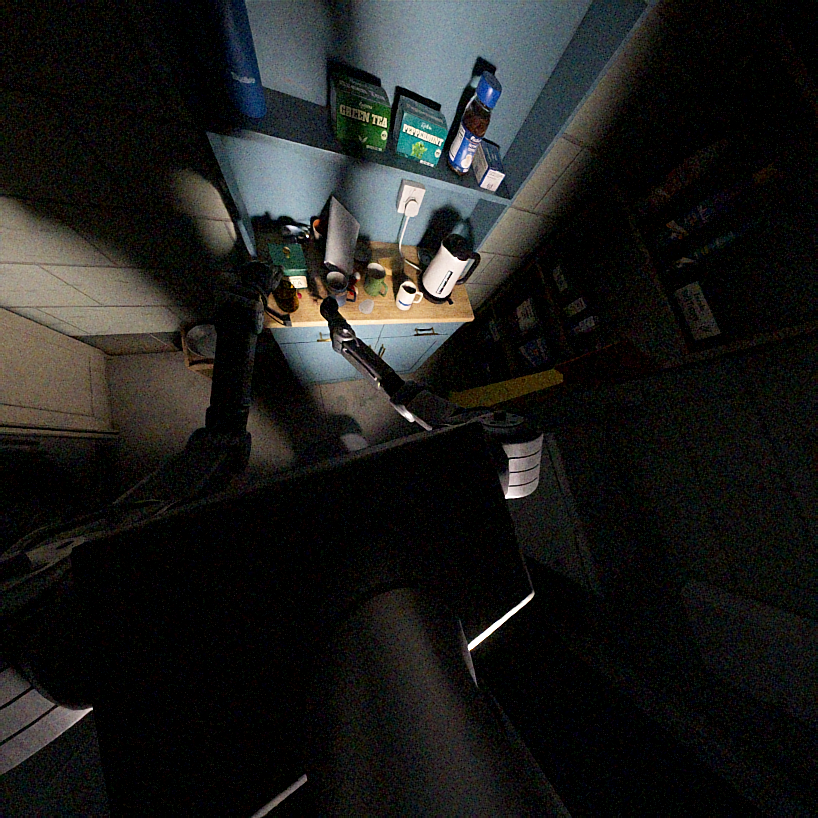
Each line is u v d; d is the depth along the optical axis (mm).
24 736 97
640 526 1260
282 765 99
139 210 614
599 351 747
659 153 805
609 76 567
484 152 612
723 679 1045
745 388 851
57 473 843
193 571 102
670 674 1244
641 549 1189
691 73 596
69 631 98
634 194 880
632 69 563
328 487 129
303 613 113
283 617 110
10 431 745
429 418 374
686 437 1025
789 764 899
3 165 471
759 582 899
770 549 860
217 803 89
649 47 530
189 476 256
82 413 976
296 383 1515
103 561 92
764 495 852
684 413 1017
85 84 404
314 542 121
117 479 1111
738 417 878
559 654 1714
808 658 740
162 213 634
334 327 584
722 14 501
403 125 501
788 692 790
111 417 1141
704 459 985
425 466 154
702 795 985
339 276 717
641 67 563
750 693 878
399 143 532
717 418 929
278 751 99
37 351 856
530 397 1097
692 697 1168
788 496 803
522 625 1764
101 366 1100
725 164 793
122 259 727
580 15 454
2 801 574
